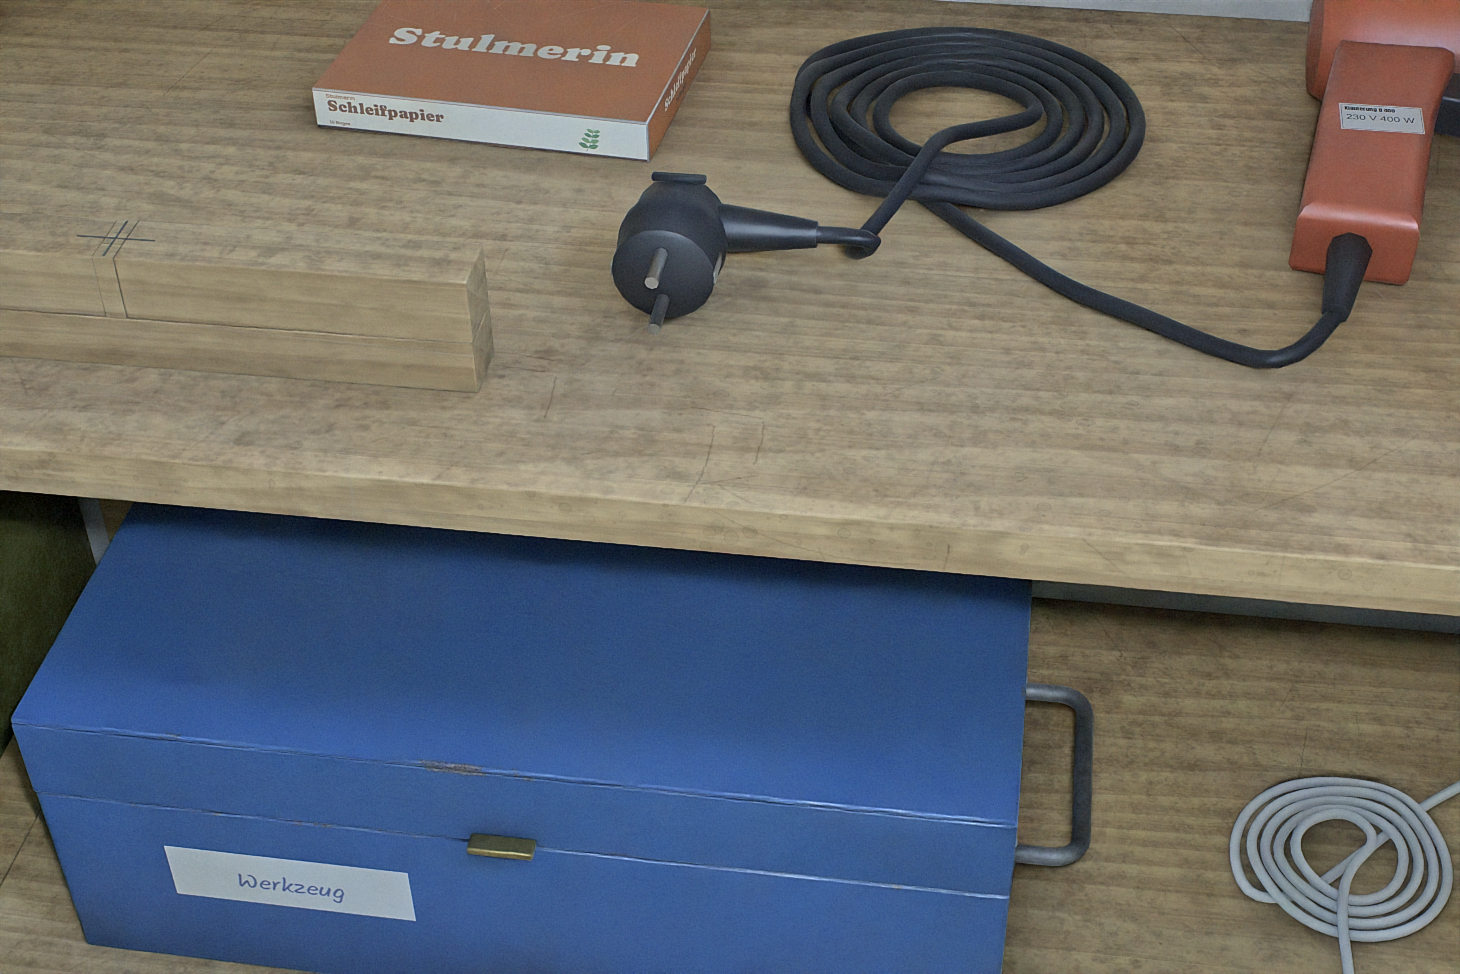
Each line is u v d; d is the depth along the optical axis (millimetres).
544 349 728
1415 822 1002
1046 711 1075
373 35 873
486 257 774
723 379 712
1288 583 646
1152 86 865
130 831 909
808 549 666
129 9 937
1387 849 1000
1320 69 814
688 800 840
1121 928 966
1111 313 736
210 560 949
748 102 860
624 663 893
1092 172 806
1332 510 654
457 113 830
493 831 871
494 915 907
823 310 743
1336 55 801
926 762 846
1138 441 682
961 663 890
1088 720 961
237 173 824
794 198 802
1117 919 970
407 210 800
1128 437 684
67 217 716
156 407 706
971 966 880
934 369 715
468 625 913
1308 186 742
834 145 815
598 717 869
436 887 900
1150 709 1075
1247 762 1045
